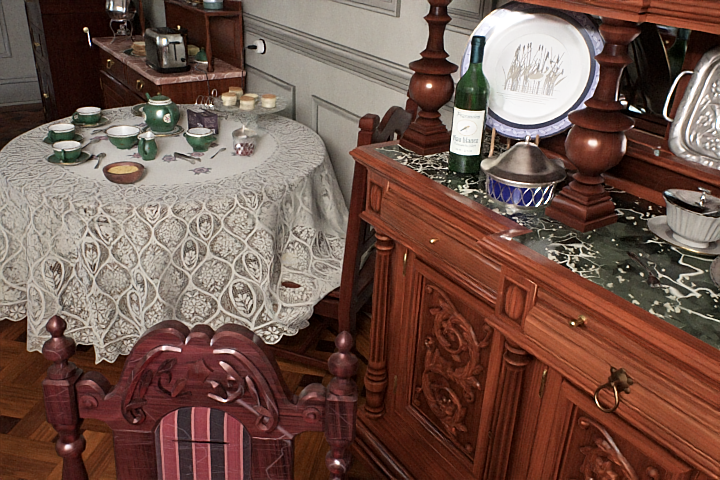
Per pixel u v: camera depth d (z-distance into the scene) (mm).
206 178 2243
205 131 2509
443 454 1840
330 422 944
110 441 2194
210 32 3565
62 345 929
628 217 1368
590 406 1251
